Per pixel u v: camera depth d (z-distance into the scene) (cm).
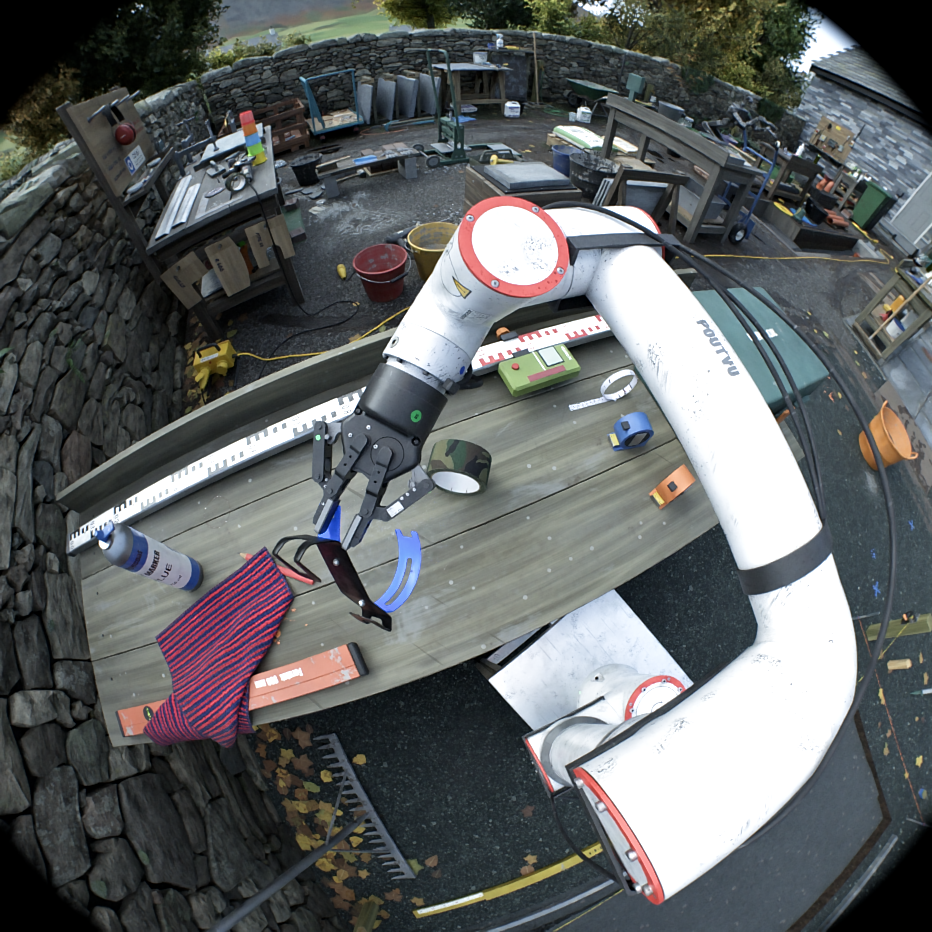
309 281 210.8
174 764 71.9
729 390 21.6
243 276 162.7
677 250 25.1
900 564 138.9
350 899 84.2
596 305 28.9
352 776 108.4
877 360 215.0
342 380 78.7
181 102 207.4
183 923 36.3
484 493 70.7
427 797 108.9
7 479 51.6
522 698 68.7
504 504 69.9
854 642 15.5
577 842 98.8
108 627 55.8
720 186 274.3
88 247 96.6
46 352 73.0
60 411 78.1
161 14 732.7
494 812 106.4
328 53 289.3
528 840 100.3
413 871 93.0
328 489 36.9
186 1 766.8
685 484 64.0
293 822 98.9
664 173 177.7
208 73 240.7
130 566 43.3
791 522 19.0
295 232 228.5
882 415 160.6
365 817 98.5
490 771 114.0
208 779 80.0
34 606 52.1
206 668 53.7
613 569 65.3
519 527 68.3
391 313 197.2
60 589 62.1
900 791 80.9
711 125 342.3
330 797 106.3
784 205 357.6
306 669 55.1
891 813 76.7
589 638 73.5
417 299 35.4
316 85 327.4
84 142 61.7
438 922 81.2
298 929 60.6
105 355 108.4
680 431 25.3
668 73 408.4
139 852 41.0
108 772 49.4
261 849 78.5
